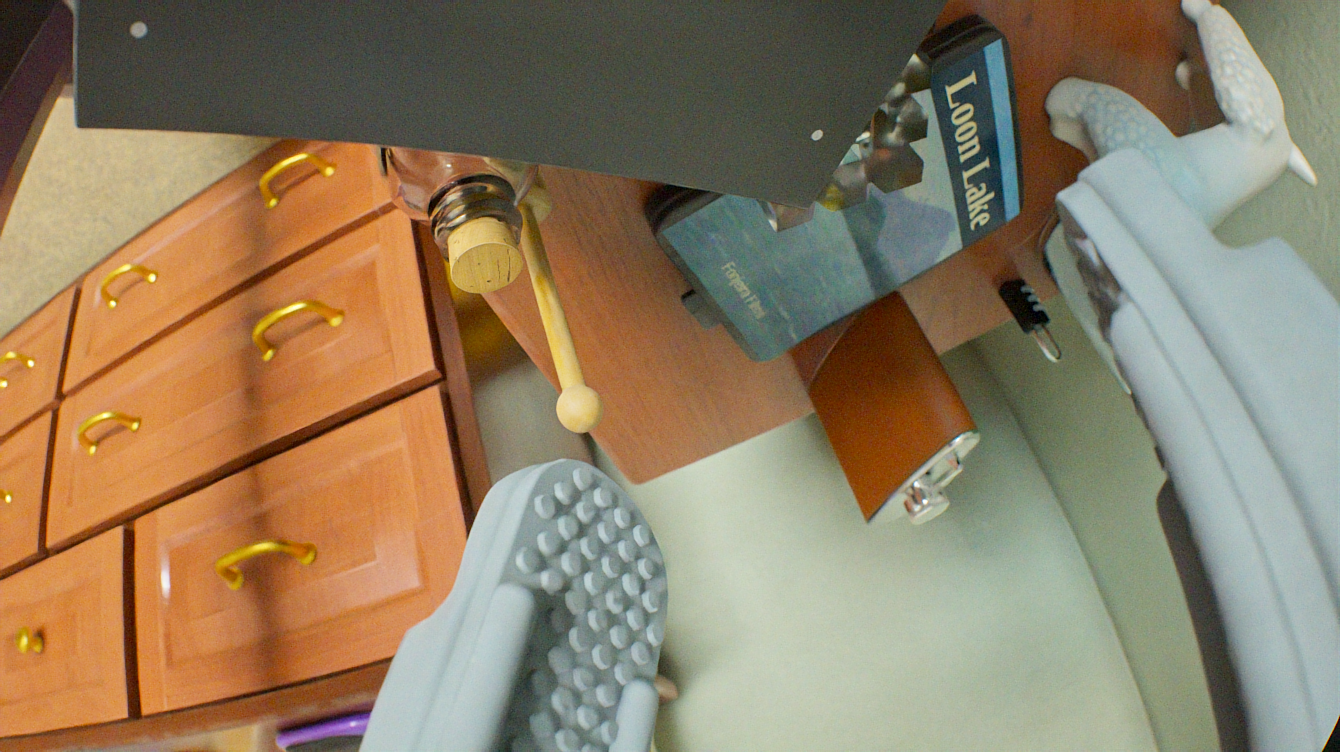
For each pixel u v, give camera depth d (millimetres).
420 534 608
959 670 814
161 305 924
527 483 92
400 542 617
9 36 475
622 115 86
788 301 347
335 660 573
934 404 346
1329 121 226
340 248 823
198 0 60
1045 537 850
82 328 974
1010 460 921
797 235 310
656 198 292
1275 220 310
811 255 324
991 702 775
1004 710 762
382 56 72
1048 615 799
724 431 472
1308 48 220
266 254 871
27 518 817
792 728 857
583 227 300
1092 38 269
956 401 343
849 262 335
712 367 408
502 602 76
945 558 894
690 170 96
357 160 909
